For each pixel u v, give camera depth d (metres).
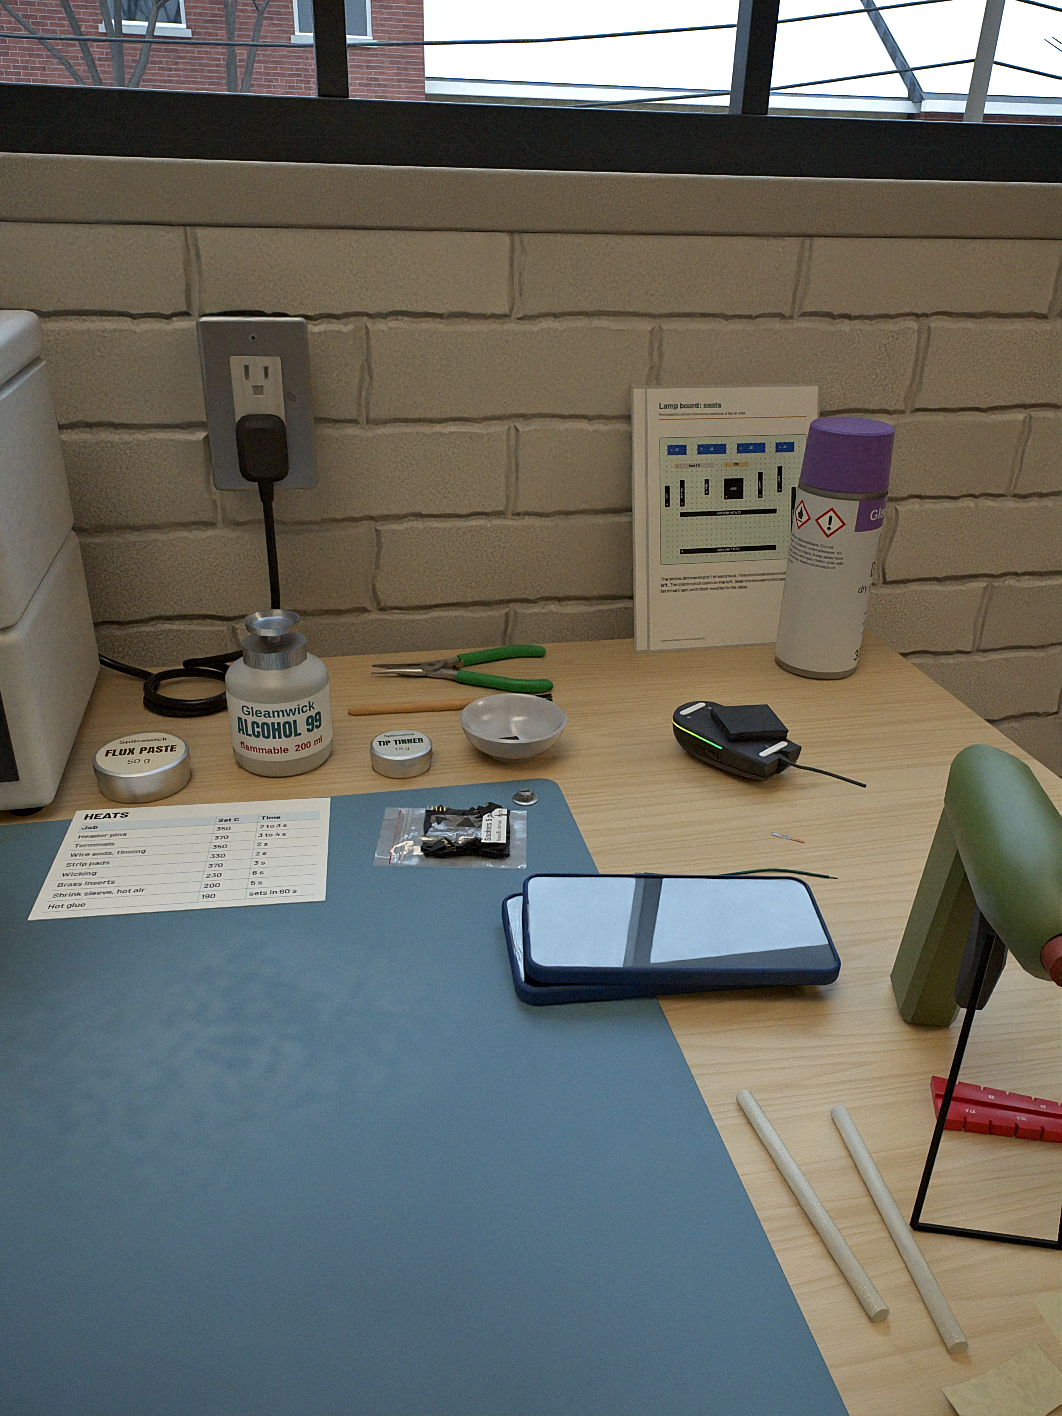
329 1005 0.493
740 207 0.791
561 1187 0.407
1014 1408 0.340
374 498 0.830
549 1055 0.468
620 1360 0.349
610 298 0.801
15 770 0.607
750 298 0.823
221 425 0.735
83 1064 0.457
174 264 0.731
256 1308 0.362
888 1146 0.431
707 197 0.783
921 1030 0.491
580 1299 0.367
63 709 0.664
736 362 0.843
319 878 0.580
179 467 0.790
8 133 0.853
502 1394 0.338
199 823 0.626
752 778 0.680
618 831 0.634
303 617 0.861
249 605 0.847
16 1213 0.392
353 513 0.832
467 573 0.873
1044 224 0.845
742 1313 0.364
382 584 0.862
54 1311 0.359
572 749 0.724
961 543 0.960
